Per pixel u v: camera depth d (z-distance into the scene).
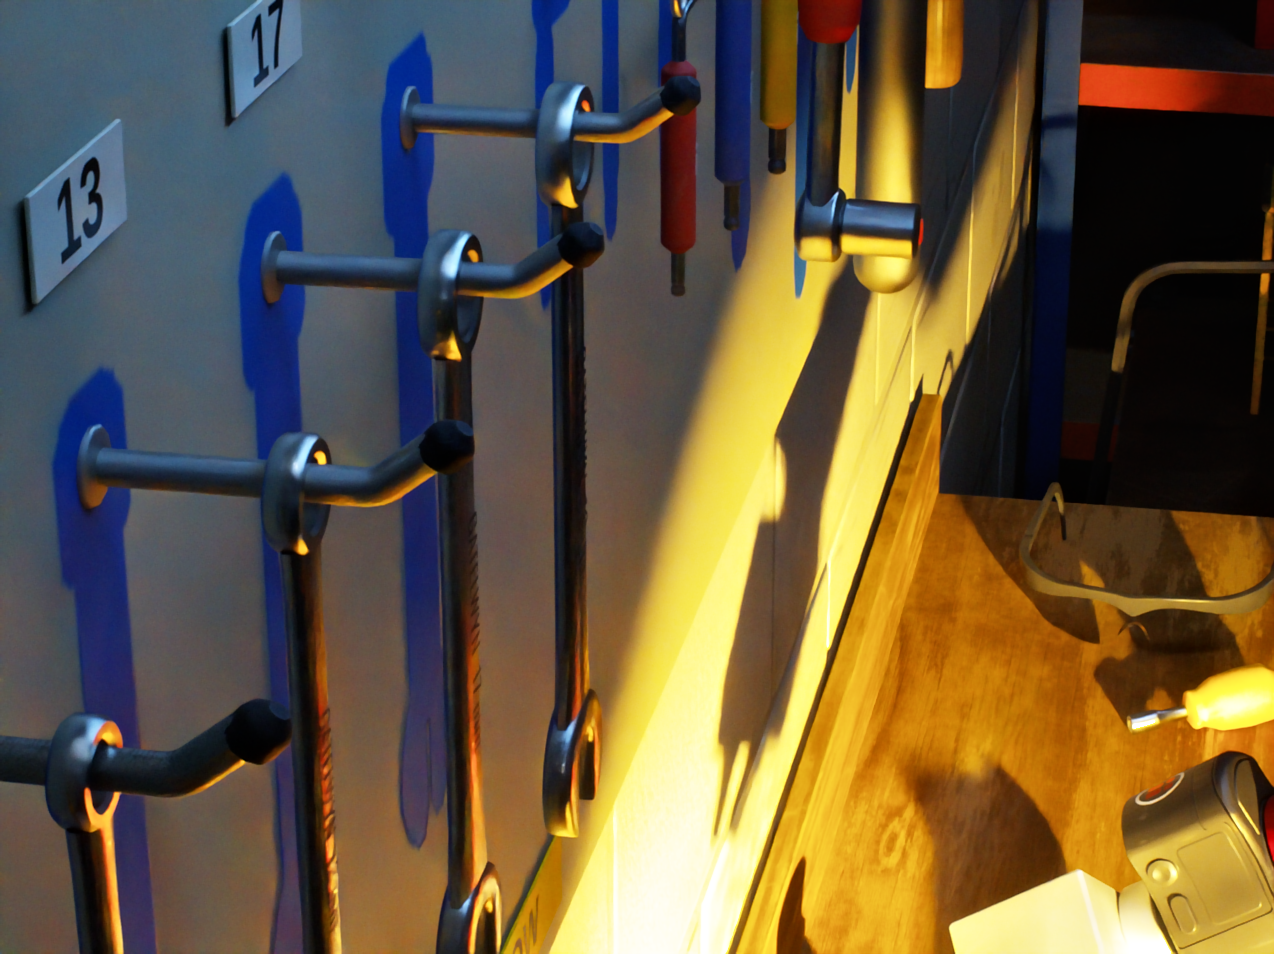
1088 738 2.015
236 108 0.710
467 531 0.767
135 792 0.526
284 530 0.628
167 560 0.698
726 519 1.454
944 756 1.995
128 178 0.654
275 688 0.783
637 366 1.214
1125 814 1.332
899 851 1.888
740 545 1.582
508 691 1.042
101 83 0.633
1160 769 1.977
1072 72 3.225
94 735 0.523
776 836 1.750
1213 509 2.719
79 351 0.634
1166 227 3.952
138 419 0.672
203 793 0.736
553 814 0.915
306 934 0.673
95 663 0.656
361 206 0.825
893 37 1.543
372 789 0.884
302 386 0.787
